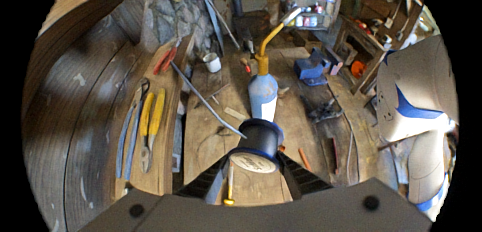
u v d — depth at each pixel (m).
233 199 0.340
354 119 1.231
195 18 0.862
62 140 0.061
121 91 0.208
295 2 1.819
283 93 0.497
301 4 1.842
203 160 0.455
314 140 0.414
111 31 0.148
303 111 0.472
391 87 0.062
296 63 0.506
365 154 1.014
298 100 0.498
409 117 0.050
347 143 0.377
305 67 0.477
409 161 0.082
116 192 0.143
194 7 0.815
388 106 0.075
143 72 0.286
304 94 0.505
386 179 0.774
